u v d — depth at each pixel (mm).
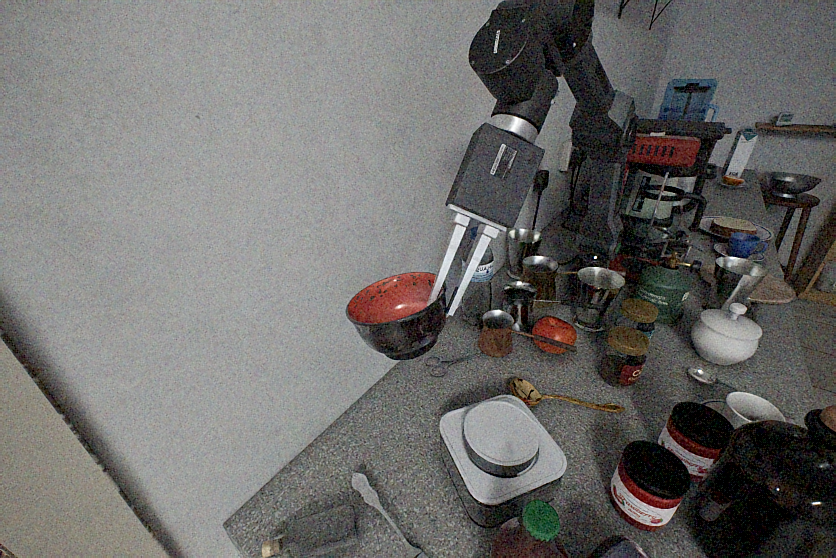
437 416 565
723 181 1557
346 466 497
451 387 615
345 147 431
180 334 336
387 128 480
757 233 1109
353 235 485
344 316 516
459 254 758
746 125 2364
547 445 452
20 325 247
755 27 2168
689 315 774
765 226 1176
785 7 2071
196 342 350
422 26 479
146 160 277
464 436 456
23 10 210
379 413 572
